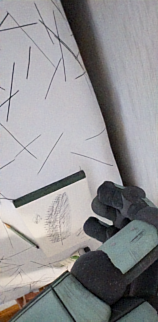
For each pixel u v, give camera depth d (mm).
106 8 301
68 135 402
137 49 294
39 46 304
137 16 251
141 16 244
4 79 310
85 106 384
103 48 388
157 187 503
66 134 400
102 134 433
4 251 494
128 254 82
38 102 349
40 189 435
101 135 432
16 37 285
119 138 583
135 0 235
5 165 384
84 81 363
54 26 294
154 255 86
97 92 553
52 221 485
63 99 363
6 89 319
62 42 312
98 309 70
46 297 74
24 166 400
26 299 573
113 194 138
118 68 379
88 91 376
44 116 366
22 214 442
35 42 299
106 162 468
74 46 331
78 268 80
